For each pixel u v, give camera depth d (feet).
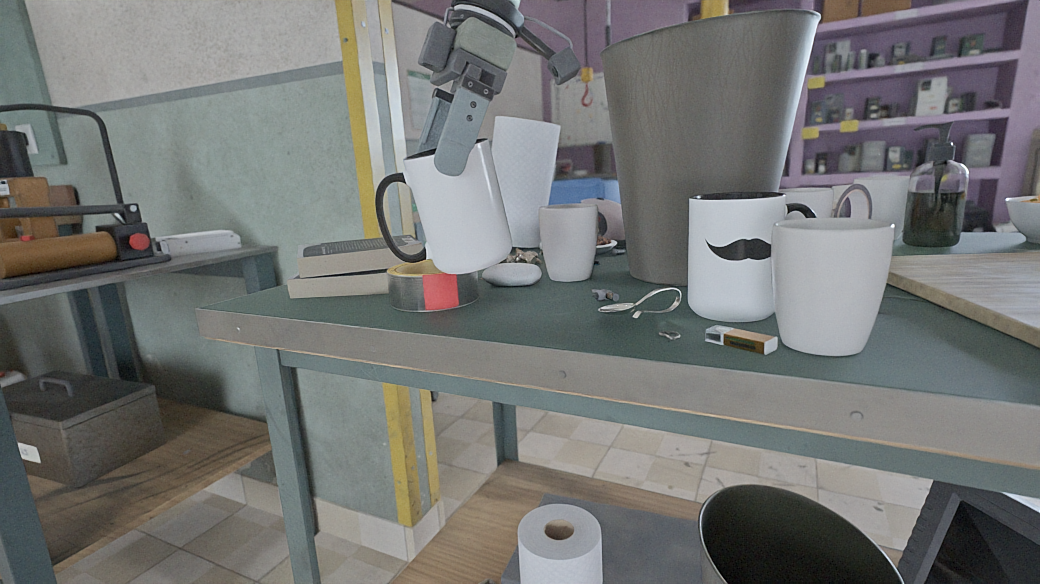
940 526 2.711
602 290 2.049
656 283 2.258
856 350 1.381
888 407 1.203
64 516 3.609
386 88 3.800
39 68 5.198
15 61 5.290
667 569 3.132
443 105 1.832
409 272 2.280
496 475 4.449
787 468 5.431
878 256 1.290
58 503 3.761
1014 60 14.281
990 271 1.945
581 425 6.524
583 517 2.709
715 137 1.972
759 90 1.903
